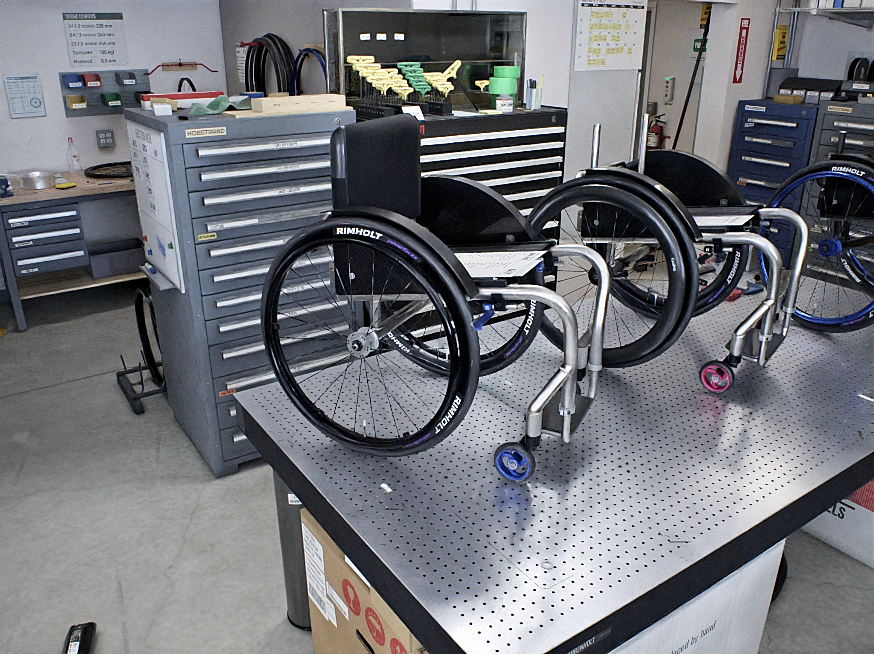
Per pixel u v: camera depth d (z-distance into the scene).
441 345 2.405
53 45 4.882
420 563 1.414
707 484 1.659
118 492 3.046
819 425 1.907
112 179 4.877
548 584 1.359
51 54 4.892
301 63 4.338
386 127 1.706
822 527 2.725
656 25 6.155
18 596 2.466
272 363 1.776
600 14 3.988
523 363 2.274
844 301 2.800
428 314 3.333
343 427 1.796
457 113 3.227
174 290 2.993
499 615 1.286
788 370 2.222
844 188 2.404
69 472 3.183
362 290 1.683
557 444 1.825
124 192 4.788
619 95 4.276
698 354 2.335
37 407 3.742
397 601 1.414
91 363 4.248
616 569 1.396
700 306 2.499
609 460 1.756
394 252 1.530
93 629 2.278
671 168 2.376
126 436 3.474
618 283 2.680
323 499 1.641
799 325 2.567
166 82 5.376
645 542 1.470
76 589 2.503
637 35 4.198
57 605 2.430
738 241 1.920
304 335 3.103
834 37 4.957
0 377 4.071
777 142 4.702
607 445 1.820
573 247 1.793
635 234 2.093
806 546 2.713
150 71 5.288
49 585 2.520
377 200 1.711
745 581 1.683
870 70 4.358
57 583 2.530
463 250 1.893
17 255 4.541
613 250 2.169
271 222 2.880
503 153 3.280
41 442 3.418
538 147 3.352
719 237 1.948
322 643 2.142
